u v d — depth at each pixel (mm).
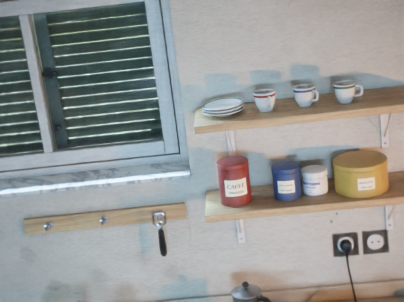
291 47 2320
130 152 2559
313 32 2305
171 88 2506
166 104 2508
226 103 2295
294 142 2405
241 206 2303
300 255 2516
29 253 2540
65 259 2543
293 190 2294
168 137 2540
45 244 2530
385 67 2330
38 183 2516
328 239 2496
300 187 2313
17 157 2575
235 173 2277
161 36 2444
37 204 2490
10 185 2530
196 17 2302
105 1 2417
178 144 2550
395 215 2466
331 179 2423
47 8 2429
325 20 2294
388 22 2291
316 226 2485
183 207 2462
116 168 2565
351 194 2270
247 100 2371
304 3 2281
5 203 2492
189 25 2309
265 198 2340
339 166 2269
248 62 2336
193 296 2569
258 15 2295
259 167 2432
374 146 2402
